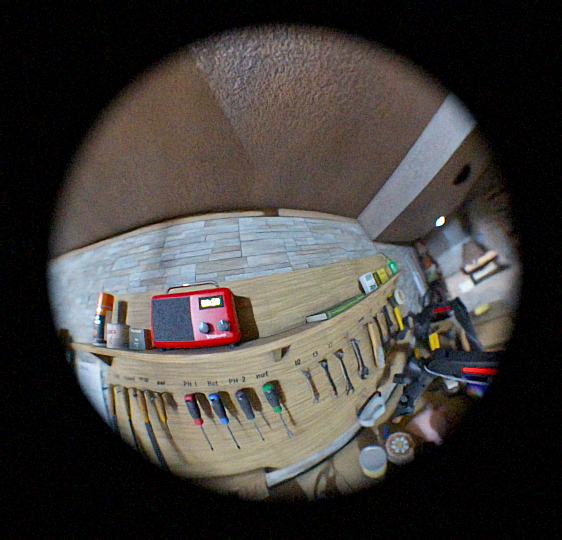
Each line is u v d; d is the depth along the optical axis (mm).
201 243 441
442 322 384
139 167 144
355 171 535
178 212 447
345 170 527
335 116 233
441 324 369
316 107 200
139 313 185
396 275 499
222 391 183
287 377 262
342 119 242
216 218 535
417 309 730
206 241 453
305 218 735
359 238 851
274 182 533
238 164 387
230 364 242
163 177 256
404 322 477
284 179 531
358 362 329
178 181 317
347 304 309
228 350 187
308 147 384
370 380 283
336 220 862
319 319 306
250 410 146
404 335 378
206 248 438
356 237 835
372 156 422
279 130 291
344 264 574
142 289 247
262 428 131
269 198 618
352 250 725
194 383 165
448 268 1650
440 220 1351
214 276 396
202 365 209
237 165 389
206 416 109
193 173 328
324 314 284
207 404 138
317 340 352
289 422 160
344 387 262
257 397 202
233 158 353
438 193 394
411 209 572
